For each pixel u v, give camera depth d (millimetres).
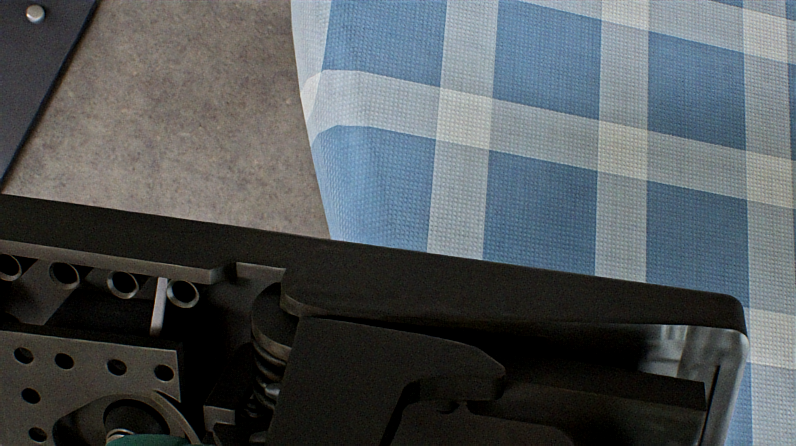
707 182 282
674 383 106
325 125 264
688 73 291
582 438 104
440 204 258
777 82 299
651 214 274
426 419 110
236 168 1163
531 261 260
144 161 1136
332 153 261
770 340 273
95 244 120
